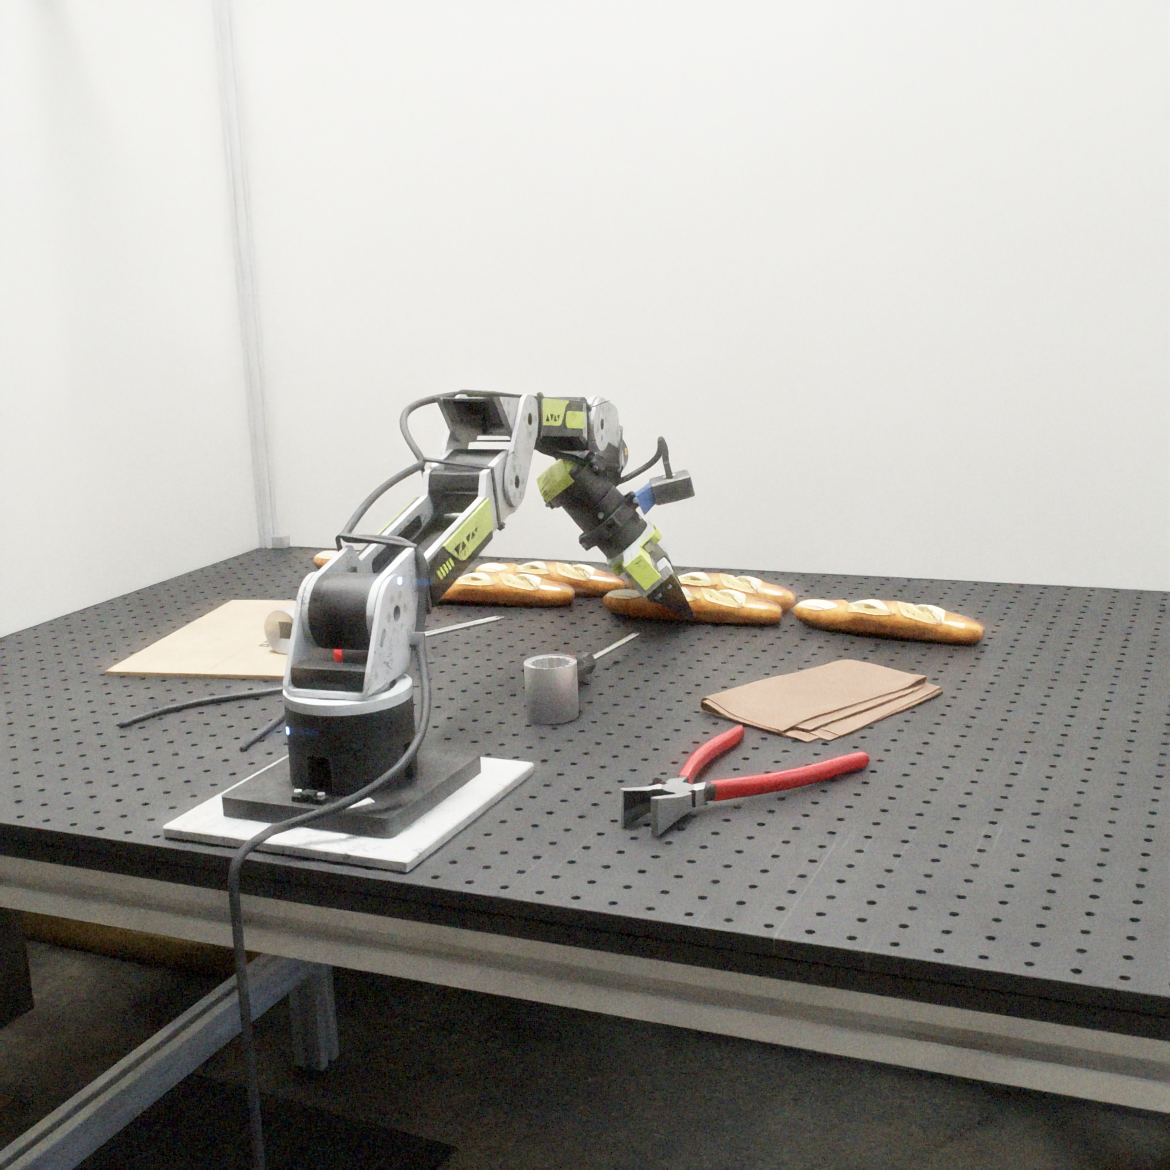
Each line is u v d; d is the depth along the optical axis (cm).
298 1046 225.0
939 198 168.7
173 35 190.6
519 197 188.3
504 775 117.1
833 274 175.1
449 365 197.2
